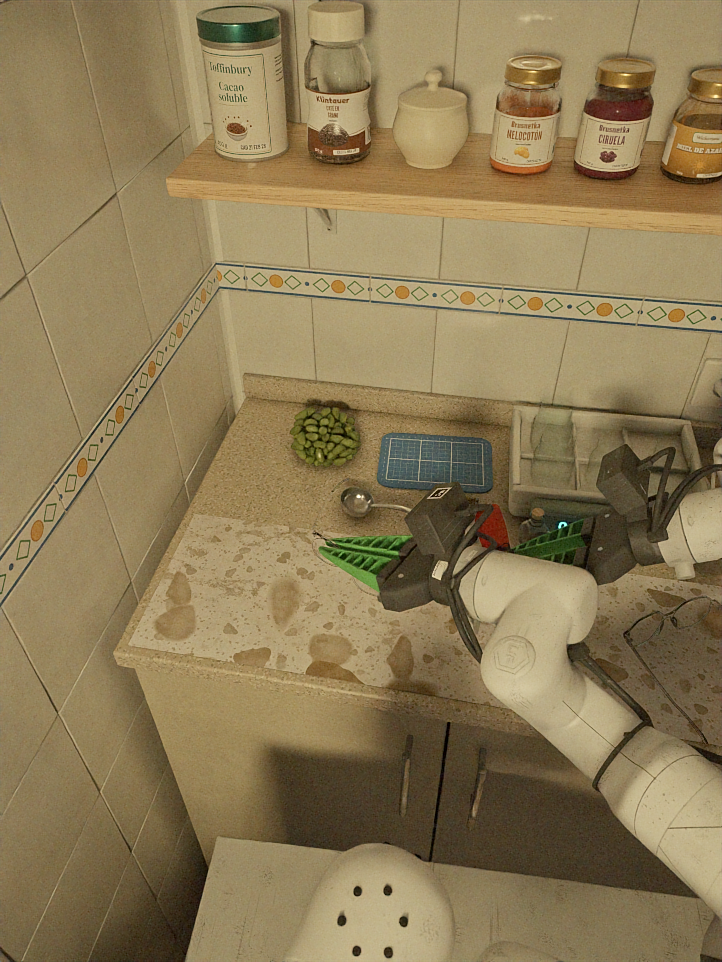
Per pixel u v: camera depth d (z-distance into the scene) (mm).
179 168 880
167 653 927
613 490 792
